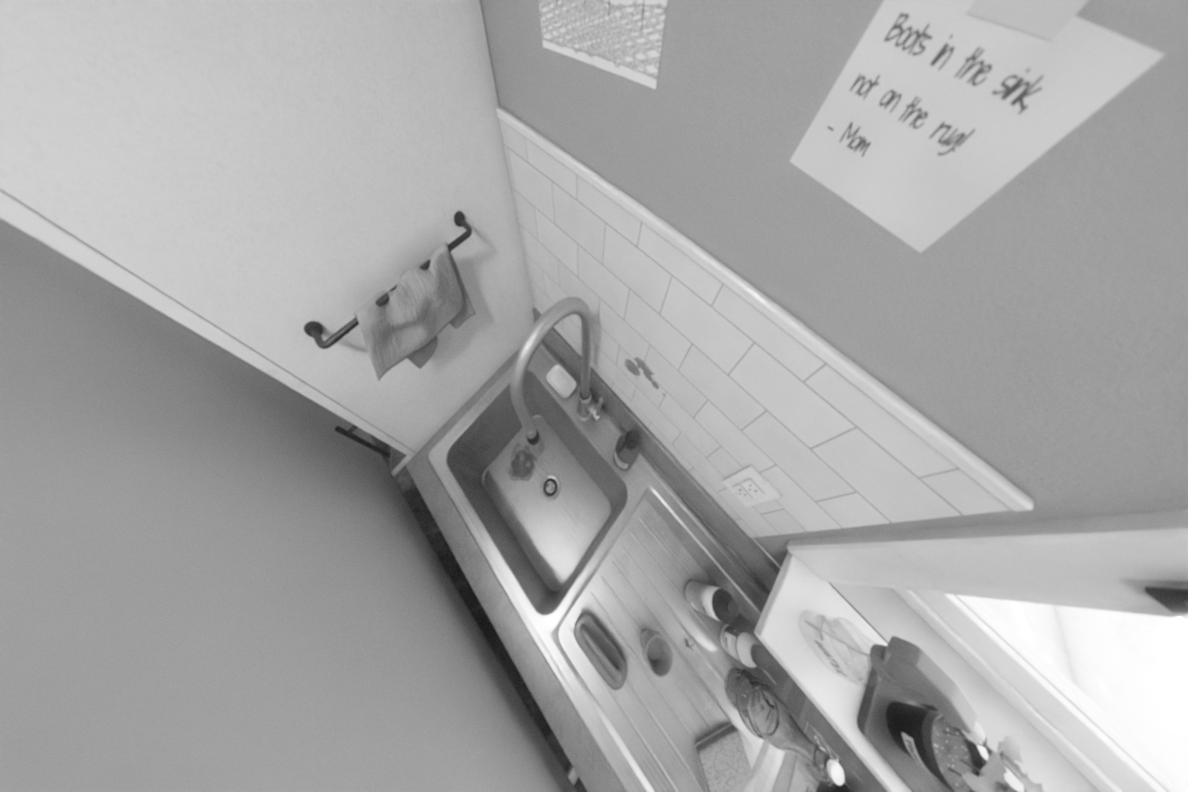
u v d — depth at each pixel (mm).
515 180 588
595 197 438
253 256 361
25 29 199
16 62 202
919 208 197
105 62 228
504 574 715
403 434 760
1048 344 186
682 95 278
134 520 285
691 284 388
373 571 568
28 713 174
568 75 365
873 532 383
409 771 368
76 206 250
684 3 238
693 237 357
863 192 216
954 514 282
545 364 954
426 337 564
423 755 400
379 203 442
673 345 489
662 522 764
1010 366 205
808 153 228
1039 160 154
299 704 310
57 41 209
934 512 296
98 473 282
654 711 612
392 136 410
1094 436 190
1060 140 146
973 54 151
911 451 283
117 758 192
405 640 520
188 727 229
